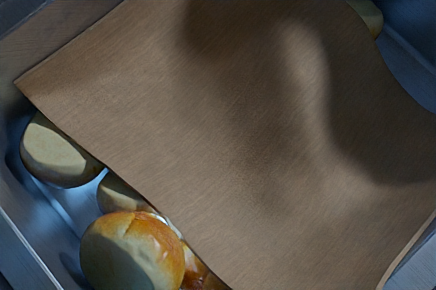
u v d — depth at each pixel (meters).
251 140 0.501
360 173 0.494
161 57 0.558
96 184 0.559
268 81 0.507
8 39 0.437
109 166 0.481
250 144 0.501
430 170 0.480
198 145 0.514
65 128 0.509
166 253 0.403
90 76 0.529
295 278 0.427
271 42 0.516
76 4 0.464
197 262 0.445
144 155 0.500
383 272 0.368
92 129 0.512
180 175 0.491
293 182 0.481
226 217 0.472
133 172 0.481
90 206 0.552
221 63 0.543
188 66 0.556
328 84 0.501
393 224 0.431
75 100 0.525
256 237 0.464
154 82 0.551
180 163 0.501
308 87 0.492
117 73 0.542
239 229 0.467
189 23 0.564
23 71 0.480
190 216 0.461
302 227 0.468
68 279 0.401
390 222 0.436
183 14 0.560
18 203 0.442
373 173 0.497
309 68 0.497
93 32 0.502
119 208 0.466
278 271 0.437
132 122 0.525
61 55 0.494
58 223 0.513
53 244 0.440
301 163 0.482
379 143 0.517
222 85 0.533
